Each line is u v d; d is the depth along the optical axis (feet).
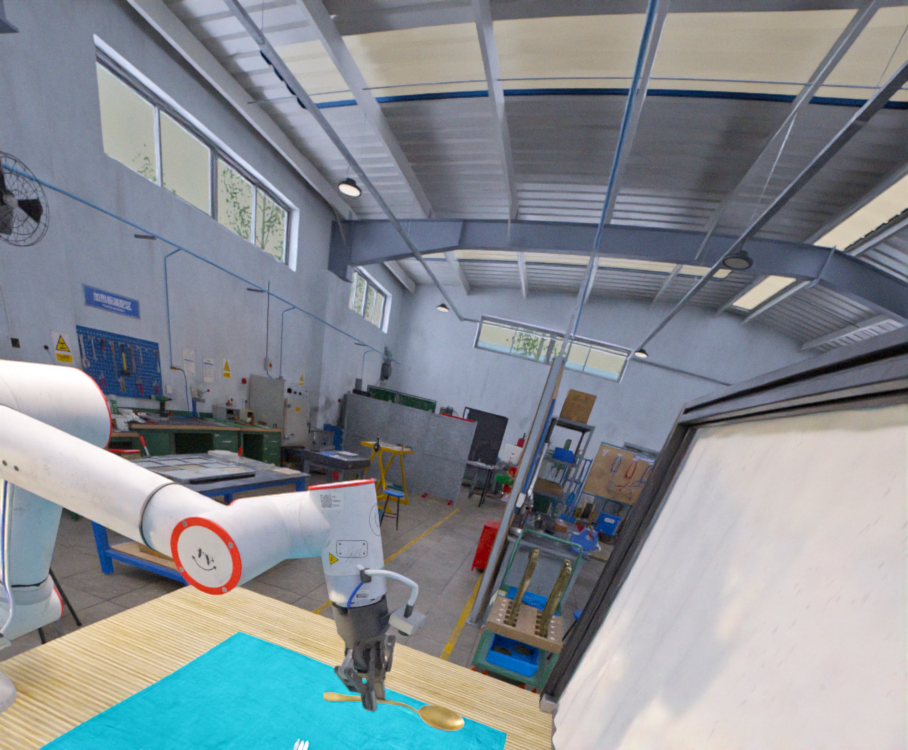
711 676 1.446
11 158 7.819
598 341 30.663
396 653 3.945
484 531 15.096
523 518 12.448
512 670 8.672
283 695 3.073
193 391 16.743
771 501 1.411
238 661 3.305
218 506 1.322
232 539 1.232
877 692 0.772
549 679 3.697
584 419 13.490
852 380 0.923
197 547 1.264
